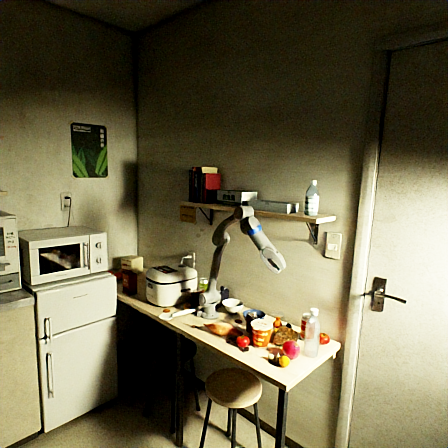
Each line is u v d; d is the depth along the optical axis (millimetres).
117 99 2460
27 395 1752
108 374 2098
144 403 2181
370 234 1452
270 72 1721
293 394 1811
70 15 2154
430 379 1344
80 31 2211
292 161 1682
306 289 1695
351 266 1522
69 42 2171
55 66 2131
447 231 1257
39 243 1788
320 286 1639
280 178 1740
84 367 1973
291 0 1603
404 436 1434
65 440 1866
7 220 1704
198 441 1889
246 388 1675
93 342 1993
